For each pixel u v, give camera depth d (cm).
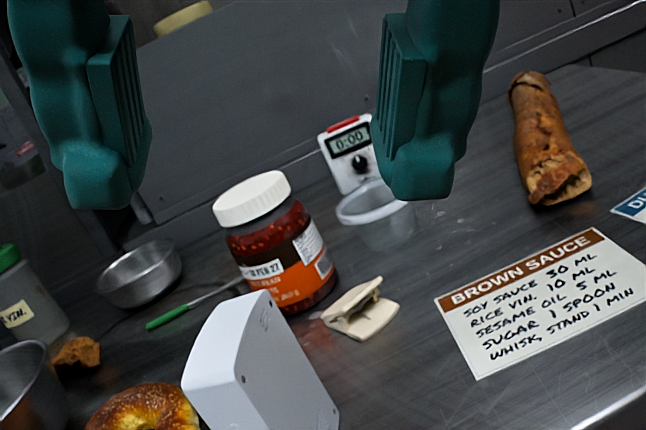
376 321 37.9
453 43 10.9
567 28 75.5
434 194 13.1
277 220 42.0
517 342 30.3
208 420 23.3
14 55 96.9
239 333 24.0
